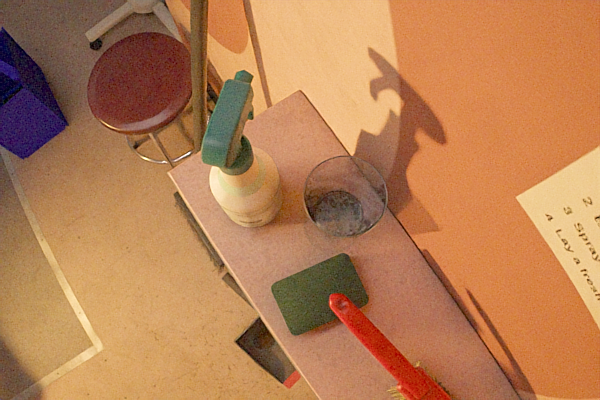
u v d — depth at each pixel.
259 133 0.626
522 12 0.205
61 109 1.690
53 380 1.478
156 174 1.633
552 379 0.425
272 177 0.504
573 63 0.194
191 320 1.530
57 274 1.558
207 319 1.531
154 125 1.190
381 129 0.471
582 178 0.232
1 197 1.618
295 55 0.571
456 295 0.567
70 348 1.505
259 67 0.782
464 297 0.544
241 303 1.542
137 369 1.494
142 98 1.200
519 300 0.405
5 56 1.528
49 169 1.640
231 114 0.373
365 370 0.563
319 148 0.622
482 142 0.315
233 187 0.480
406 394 0.500
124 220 1.600
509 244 0.364
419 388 0.494
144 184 1.626
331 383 0.560
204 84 0.751
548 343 0.393
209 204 0.607
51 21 1.779
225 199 0.499
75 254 1.575
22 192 1.621
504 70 0.247
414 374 0.496
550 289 0.339
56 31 1.767
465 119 0.318
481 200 0.367
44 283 1.551
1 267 1.562
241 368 1.497
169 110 1.195
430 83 0.331
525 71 0.231
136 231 1.592
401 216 0.583
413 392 0.495
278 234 0.599
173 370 1.495
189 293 1.548
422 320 0.576
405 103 0.387
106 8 1.784
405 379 0.495
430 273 0.588
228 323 1.528
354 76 0.449
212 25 0.920
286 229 0.600
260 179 0.488
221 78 1.259
